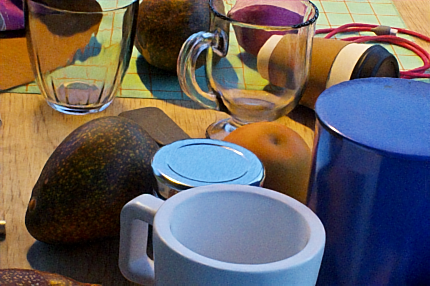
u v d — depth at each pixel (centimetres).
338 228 70.9
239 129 83.5
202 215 69.0
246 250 70.3
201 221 69.1
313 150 72.6
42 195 78.0
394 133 69.0
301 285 63.9
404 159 67.2
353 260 71.0
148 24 101.6
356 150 68.4
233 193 69.2
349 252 71.0
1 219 82.9
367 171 68.4
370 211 69.3
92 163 77.2
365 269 70.9
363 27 117.2
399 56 113.4
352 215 70.0
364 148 67.8
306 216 67.2
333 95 73.1
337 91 73.6
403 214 68.9
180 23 100.5
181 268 63.0
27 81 101.9
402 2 126.3
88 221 77.4
